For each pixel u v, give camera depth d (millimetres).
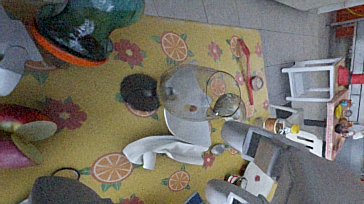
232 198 140
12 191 225
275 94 2035
